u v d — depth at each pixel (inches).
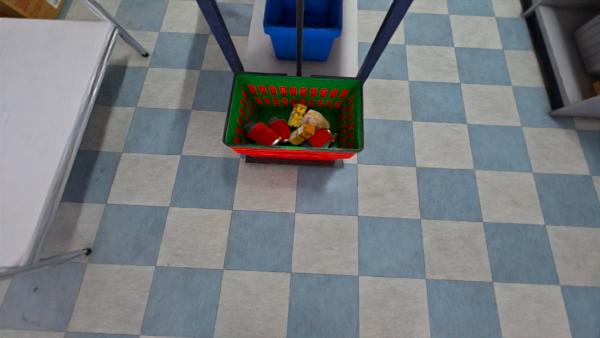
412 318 31.94
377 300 32.51
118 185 36.59
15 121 29.96
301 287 32.82
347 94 29.28
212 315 31.60
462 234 35.38
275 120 30.28
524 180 38.10
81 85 31.72
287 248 34.31
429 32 46.95
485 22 48.01
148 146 38.61
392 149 39.28
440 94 42.67
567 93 39.53
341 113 33.55
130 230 34.64
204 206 35.88
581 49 41.85
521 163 38.97
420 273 33.65
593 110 38.86
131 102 40.97
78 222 34.84
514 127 40.95
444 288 33.12
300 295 32.52
